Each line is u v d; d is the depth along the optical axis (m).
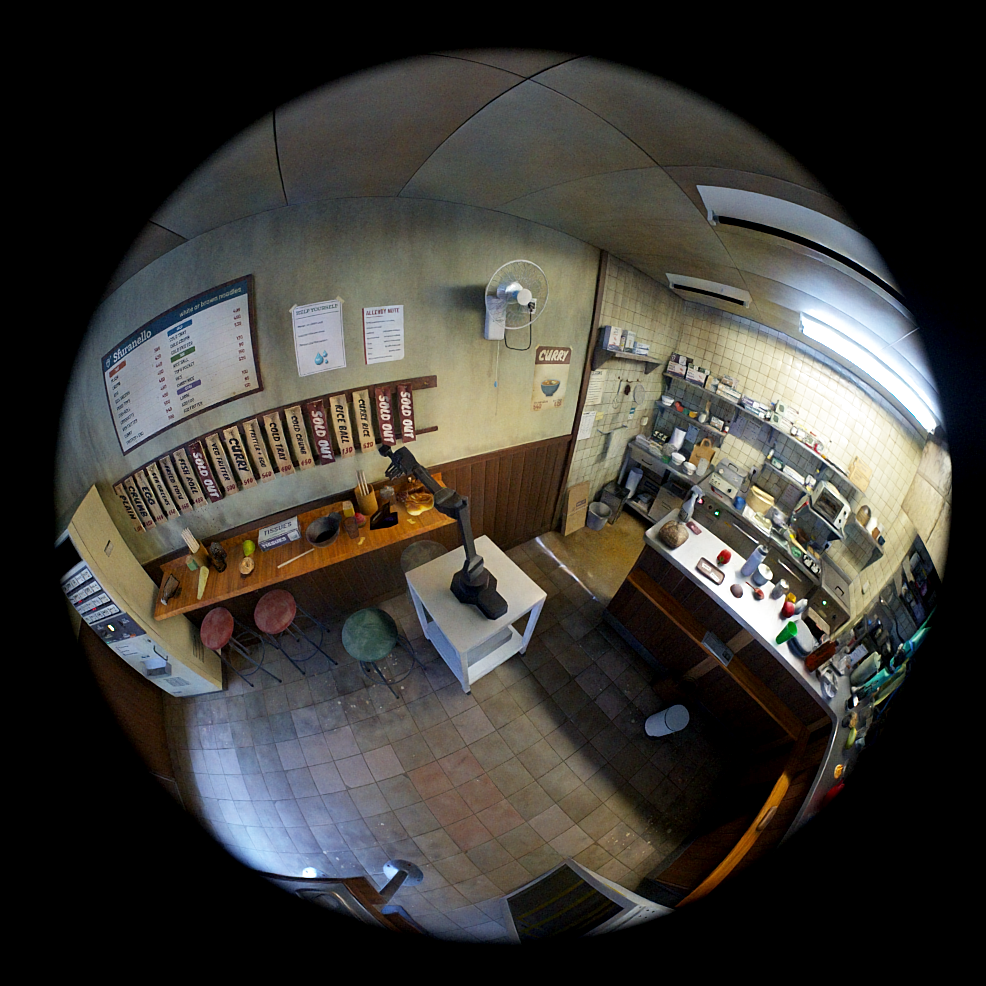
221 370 0.620
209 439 0.700
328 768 0.825
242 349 0.641
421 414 1.307
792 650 0.639
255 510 1.008
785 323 0.983
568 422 1.955
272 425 0.876
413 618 1.794
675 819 0.572
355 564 1.558
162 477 0.584
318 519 1.124
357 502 1.338
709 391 1.940
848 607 0.827
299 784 0.658
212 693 0.843
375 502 1.300
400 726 1.170
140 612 0.424
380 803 0.736
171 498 0.652
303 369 0.860
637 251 1.070
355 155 0.260
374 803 0.726
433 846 0.561
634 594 1.580
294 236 0.509
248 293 0.532
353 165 0.309
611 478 2.839
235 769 0.497
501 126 0.227
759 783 0.413
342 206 0.529
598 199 0.584
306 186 0.326
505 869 0.456
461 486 1.721
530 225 0.957
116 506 0.369
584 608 1.963
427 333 1.087
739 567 1.084
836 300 0.284
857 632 0.641
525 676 1.523
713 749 0.921
